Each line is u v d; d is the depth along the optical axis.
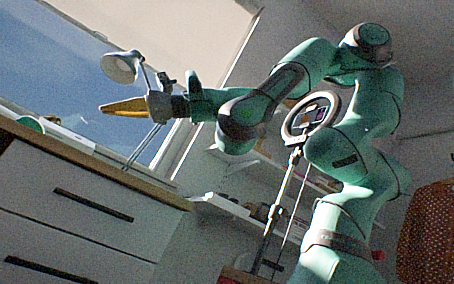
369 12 2.073
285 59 0.813
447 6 1.884
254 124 0.643
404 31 2.115
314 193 1.575
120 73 1.111
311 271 0.606
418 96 2.422
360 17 2.128
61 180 0.660
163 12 1.606
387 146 2.326
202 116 0.752
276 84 0.706
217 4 1.796
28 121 0.802
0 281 0.583
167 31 1.596
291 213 1.759
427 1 1.891
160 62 1.545
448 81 2.294
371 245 2.016
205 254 1.459
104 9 1.451
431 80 2.414
